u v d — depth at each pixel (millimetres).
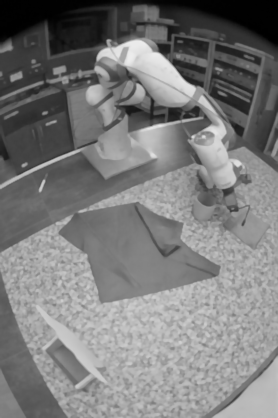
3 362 521
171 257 751
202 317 638
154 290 687
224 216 868
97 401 486
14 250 758
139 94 769
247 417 321
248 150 1201
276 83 1252
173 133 1247
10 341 566
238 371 531
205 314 643
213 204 810
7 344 559
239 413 371
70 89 1686
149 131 1250
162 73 445
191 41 1350
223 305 659
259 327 608
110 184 958
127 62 451
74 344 433
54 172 1014
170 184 964
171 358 568
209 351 576
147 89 506
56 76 1862
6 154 2239
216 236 811
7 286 674
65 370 512
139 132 1239
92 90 748
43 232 807
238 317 633
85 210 870
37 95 1567
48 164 1056
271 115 1621
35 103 1533
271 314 631
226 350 574
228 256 762
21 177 1004
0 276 694
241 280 708
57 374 525
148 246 778
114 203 892
